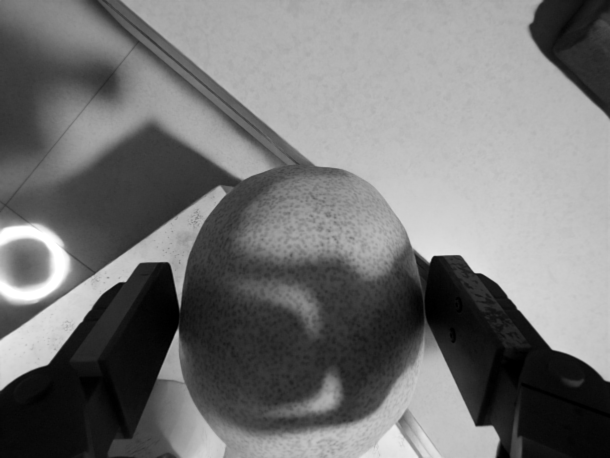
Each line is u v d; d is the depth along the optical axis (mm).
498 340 72
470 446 981
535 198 400
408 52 380
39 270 874
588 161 401
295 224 93
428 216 394
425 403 964
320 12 371
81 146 860
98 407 69
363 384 86
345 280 88
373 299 89
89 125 858
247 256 91
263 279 88
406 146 387
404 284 96
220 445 417
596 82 370
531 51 388
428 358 955
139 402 82
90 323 84
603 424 55
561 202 403
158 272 95
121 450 326
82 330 82
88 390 68
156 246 409
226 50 368
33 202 862
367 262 91
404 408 102
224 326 89
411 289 99
